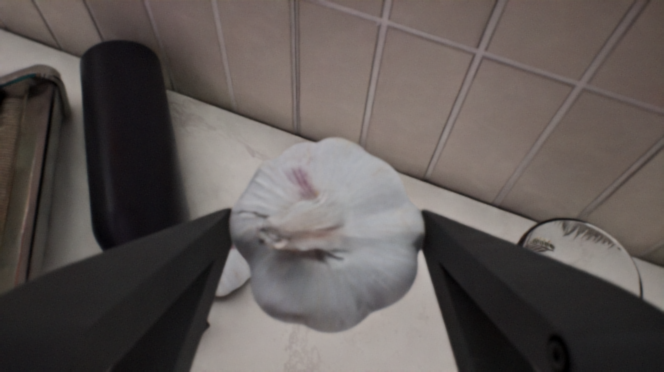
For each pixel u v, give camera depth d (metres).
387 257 0.120
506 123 0.376
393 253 0.121
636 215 0.407
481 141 0.403
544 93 0.339
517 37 0.311
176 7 0.408
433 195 0.469
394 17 0.334
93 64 0.421
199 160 0.474
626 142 0.348
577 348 0.071
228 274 0.386
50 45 0.534
